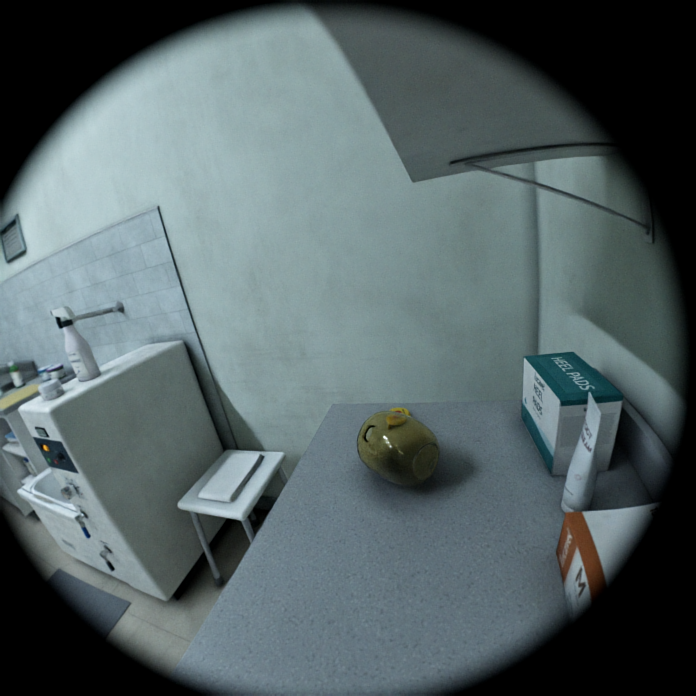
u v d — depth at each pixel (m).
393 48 0.111
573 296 0.630
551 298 0.773
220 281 1.185
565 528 0.275
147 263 1.246
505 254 0.869
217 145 0.988
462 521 0.369
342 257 1.014
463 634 0.250
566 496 0.336
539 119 0.224
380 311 1.045
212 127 0.969
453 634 0.252
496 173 0.366
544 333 0.858
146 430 1.115
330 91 0.834
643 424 0.359
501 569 0.300
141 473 1.076
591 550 0.232
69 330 0.956
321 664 0.249
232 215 1.070
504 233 0.849
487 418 0.555
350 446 0.559
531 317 0.910
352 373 1.166
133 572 1.076
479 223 0.859
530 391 0.471
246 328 1.231
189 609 1.138
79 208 1.261
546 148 0.332
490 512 0.372
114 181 1.156
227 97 0.917
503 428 0.519
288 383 1.272
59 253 1.389
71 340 0.957
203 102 0.943
